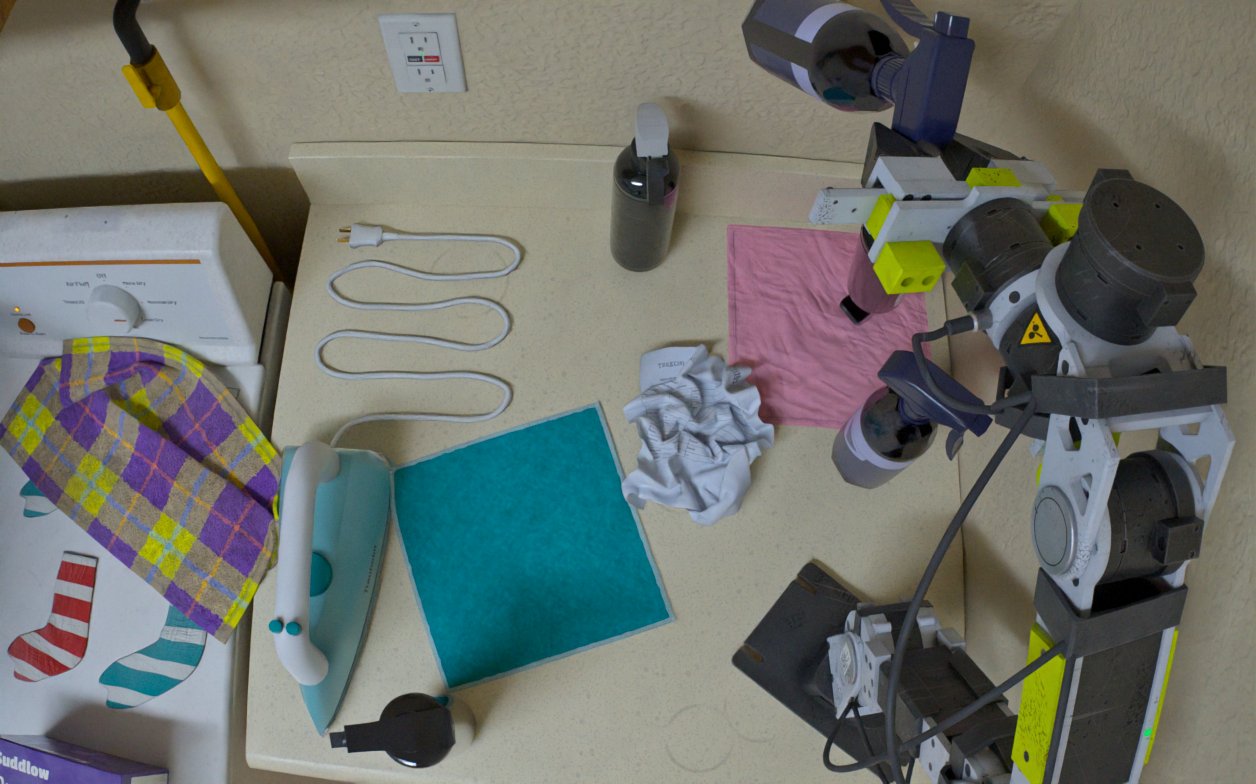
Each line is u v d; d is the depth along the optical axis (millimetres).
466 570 885
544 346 966
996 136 863
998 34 727
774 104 857
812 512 926
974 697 604
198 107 845
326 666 785
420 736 631
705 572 901
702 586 896
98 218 796
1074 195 521
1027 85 783
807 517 924
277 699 832
